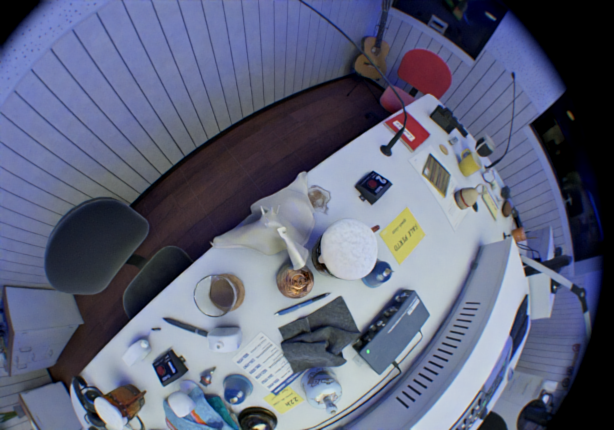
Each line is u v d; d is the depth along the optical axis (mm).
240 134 1400
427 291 408
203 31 525
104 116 576
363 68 1203
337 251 290
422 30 559
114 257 544
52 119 328
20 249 475
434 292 406
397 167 485
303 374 377
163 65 583
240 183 1304
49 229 670
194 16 411
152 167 1134
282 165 1330
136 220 552
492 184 470
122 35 288
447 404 191
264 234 314
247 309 411
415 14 495
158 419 335
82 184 743
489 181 492
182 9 339
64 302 973
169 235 1234
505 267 256
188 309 411
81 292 484
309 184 471
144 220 595
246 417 328
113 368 366
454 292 402
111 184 944
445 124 506
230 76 920
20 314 430
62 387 774
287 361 384
